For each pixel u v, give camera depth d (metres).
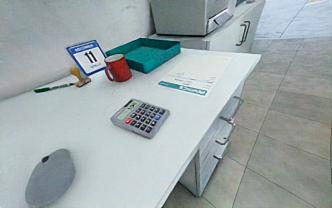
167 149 0.281
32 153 0.337
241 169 0.894
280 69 1.658
